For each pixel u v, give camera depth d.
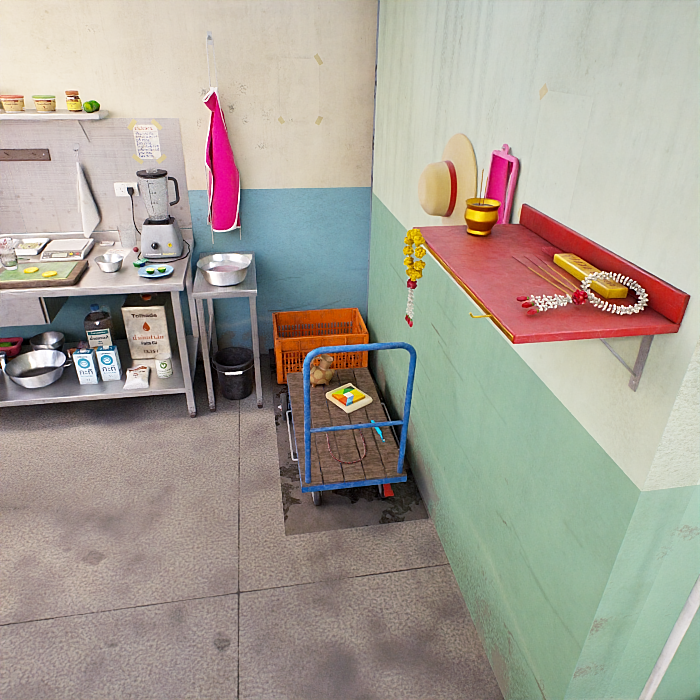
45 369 3.058
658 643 1.336
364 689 1.781
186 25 2.724
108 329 3.169
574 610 1.309
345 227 3.370
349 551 2.267
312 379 2.854
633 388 1.039
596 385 1.162
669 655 1.169
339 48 2.892
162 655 1.865
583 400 1.213
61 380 2.992
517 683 1.657
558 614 1.385
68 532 2.323
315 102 2.998
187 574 2.152
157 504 2.474
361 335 3.221
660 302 0.941
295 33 2.823
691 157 0.872
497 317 0.923
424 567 2.205
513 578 1.634
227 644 1.904
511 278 1.078
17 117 2.600
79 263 2.747
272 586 2.112
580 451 1.238
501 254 1.204
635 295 1.002
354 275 3.536
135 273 2.725
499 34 1.488
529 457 1.482
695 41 0.849
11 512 2.414
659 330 0.911
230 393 3.178
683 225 0.897
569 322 0.908
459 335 1.942
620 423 1.091
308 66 2.907
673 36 0.891
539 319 0.916
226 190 3.025
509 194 1.449
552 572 1.401
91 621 1.969
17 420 2.997
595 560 1.209
